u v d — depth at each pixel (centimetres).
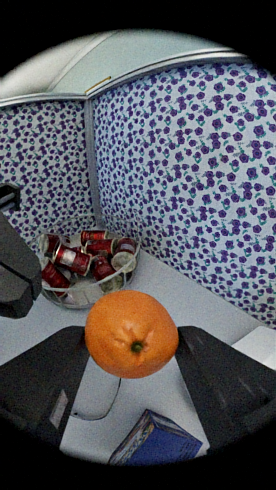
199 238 41.3
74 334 7.6
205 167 30.7
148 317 6.9
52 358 5.2
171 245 50.7
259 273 31.2
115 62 61.0
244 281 35.5
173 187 39.9
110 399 21.9
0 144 29.6
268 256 28.0
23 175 42.1
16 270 6.2
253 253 30.8
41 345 6.0
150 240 57.4
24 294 5.9
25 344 29.2
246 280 34.9
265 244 27.6
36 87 108.7
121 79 27.1
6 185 10.0
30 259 7.1
